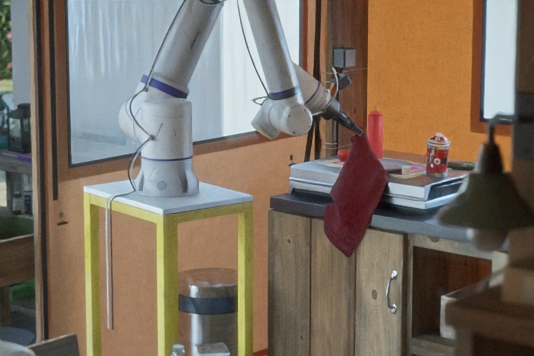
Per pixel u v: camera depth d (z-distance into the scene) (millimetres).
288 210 5414
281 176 5980
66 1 5022
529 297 1944
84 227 4926
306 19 5994
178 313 5426
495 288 2030
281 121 4948
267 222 5958
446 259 5293
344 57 5676
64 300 5174
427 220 5087
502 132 5633
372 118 5561
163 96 4881
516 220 2151
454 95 5740
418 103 5848
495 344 1992
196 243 5656
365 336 5267
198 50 4922
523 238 2308
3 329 5508
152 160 4749
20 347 3365
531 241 2299
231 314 5380
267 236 5966
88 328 4977
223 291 5342
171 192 4738
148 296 5480
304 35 5997
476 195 2170
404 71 5877
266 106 5080
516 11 2261
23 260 5151
